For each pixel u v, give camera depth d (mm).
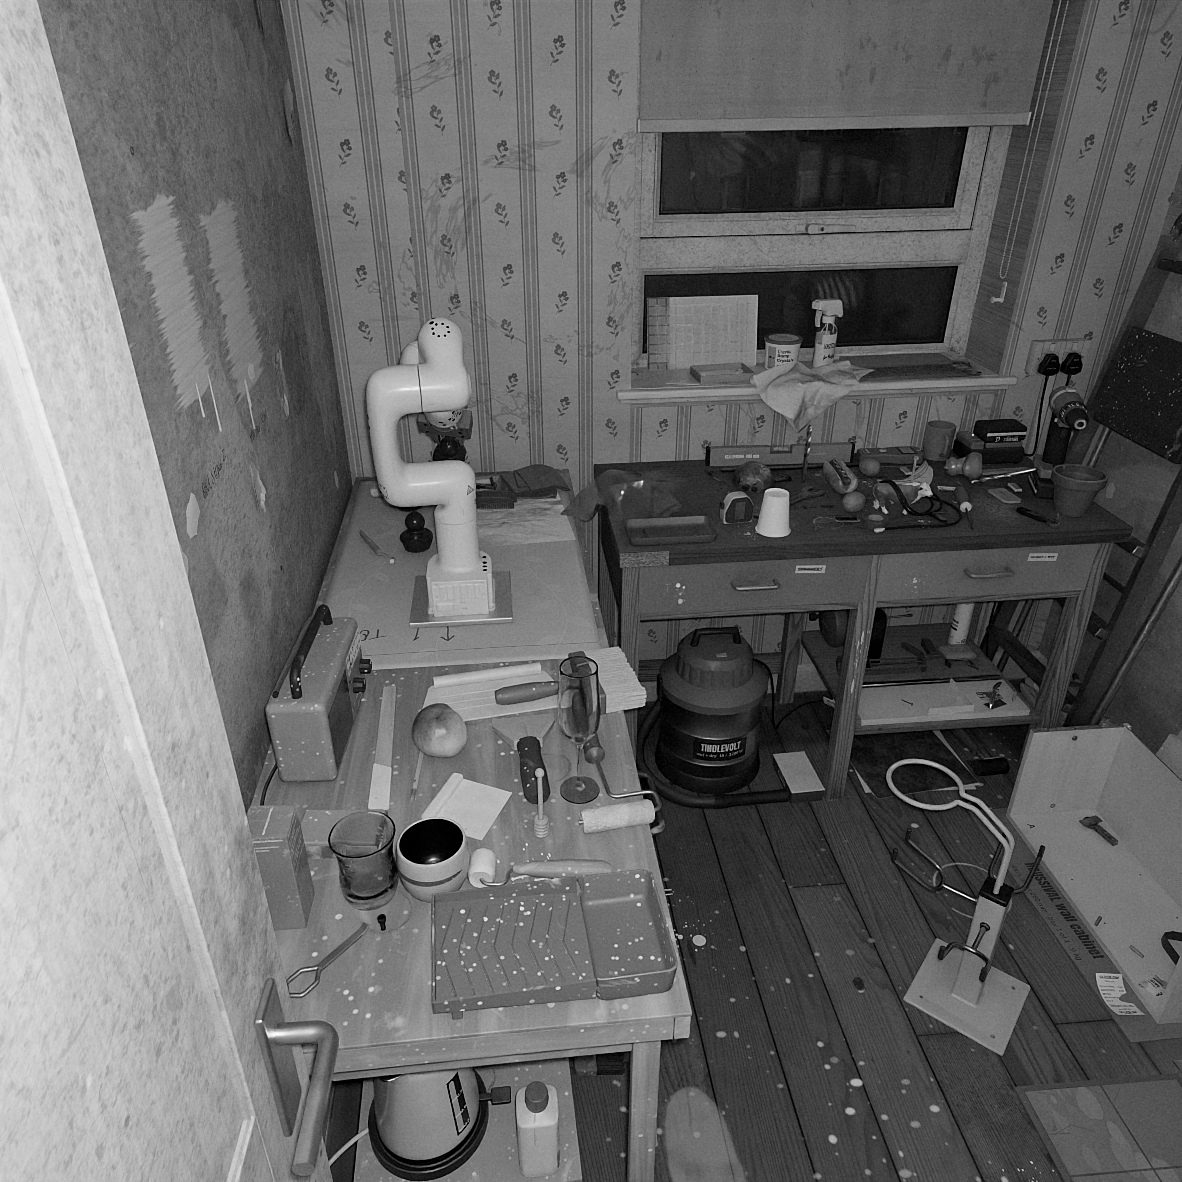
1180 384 2148
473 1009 979
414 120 2028
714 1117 1711
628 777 1342
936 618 2827
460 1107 1324
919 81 2164
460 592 1708
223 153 1410
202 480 1220
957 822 2384
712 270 2450
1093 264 2338
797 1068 1794
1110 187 2251
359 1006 1013
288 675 1324
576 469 2467
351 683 1423
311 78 1972
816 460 2447
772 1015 1894
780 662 2785
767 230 2428
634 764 1367
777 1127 1696
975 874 2229
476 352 2287
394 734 1434
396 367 1505
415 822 1150
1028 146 2260
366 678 1570
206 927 634
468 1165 1349
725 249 2423
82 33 940
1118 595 2535
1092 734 2269
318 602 1803
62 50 893
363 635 1693
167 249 1139
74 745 467
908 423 2499
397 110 2016
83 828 474
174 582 597
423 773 1352
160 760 566
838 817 2400
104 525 504
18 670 420
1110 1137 1680
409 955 1071
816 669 2864
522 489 2264
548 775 1346
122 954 513
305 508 1837
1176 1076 1783
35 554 443
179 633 602
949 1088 1761
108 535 508
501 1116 1411
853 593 2131
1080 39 2087
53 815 445
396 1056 989
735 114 2157
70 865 460
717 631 2383
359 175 2070
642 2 2032
